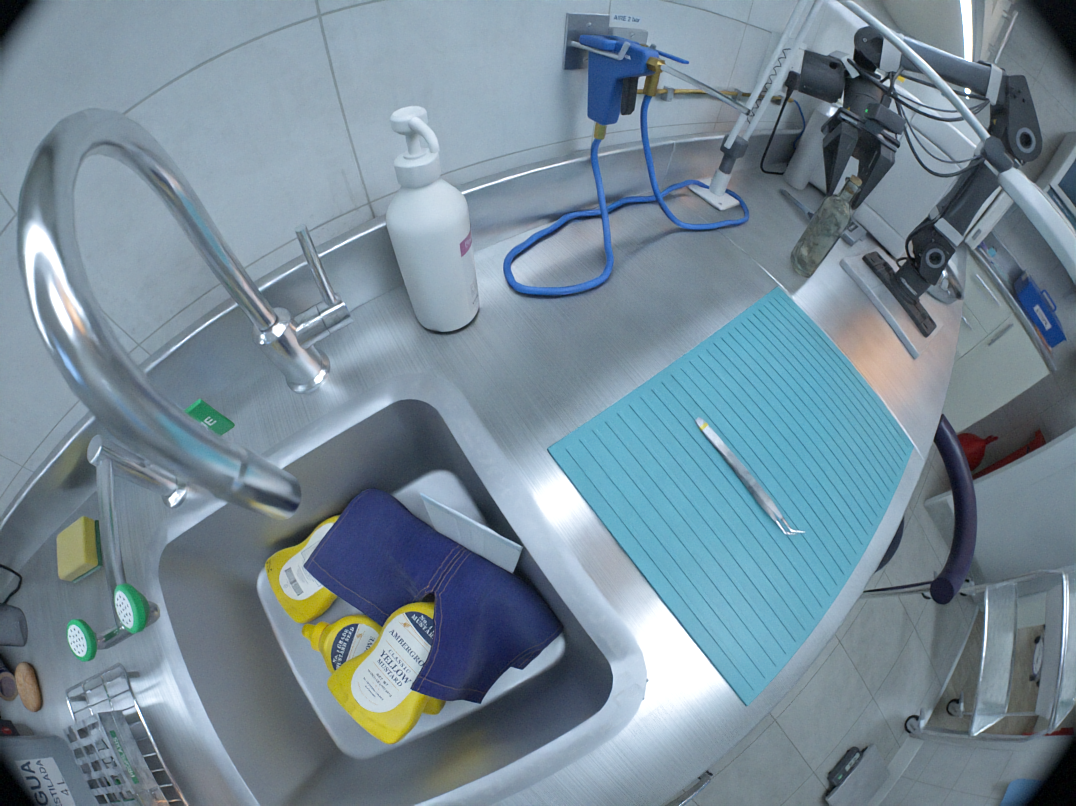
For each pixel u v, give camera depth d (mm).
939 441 490
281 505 143
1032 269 582
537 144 384
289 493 148
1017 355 678
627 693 227
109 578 138
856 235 512
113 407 61
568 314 391
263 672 294
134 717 148
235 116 178
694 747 201
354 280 359
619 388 352
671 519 291
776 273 448
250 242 276
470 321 383
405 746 307
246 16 118
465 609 337
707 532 286
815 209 562
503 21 232
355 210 327
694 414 337
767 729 790
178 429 85
